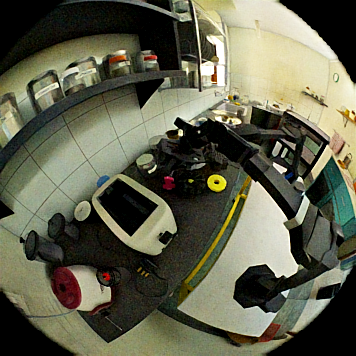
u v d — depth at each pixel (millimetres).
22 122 104
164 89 642
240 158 158
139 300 224
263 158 155
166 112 781
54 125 270
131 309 194
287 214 109
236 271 309
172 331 266
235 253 364
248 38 788
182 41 355
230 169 581
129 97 499
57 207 373
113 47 269
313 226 69
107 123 473
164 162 304
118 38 246
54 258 241
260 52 903
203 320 178
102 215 271
